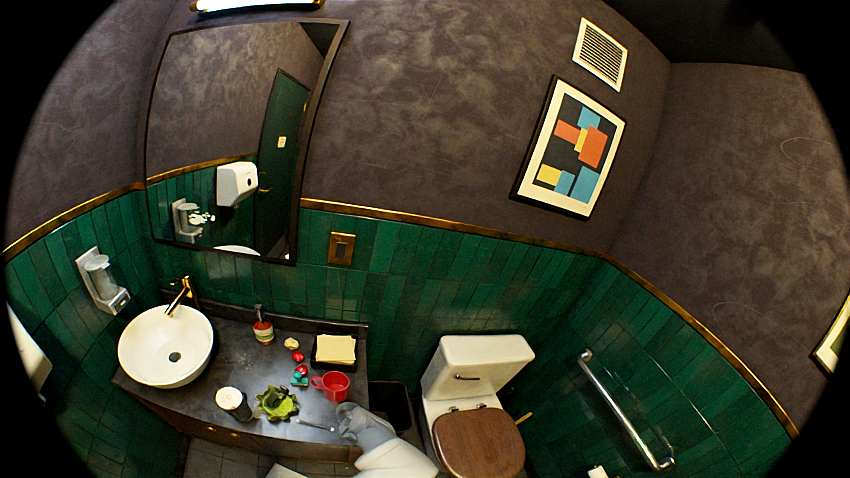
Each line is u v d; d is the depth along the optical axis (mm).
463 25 433
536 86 559
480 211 748
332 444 480
